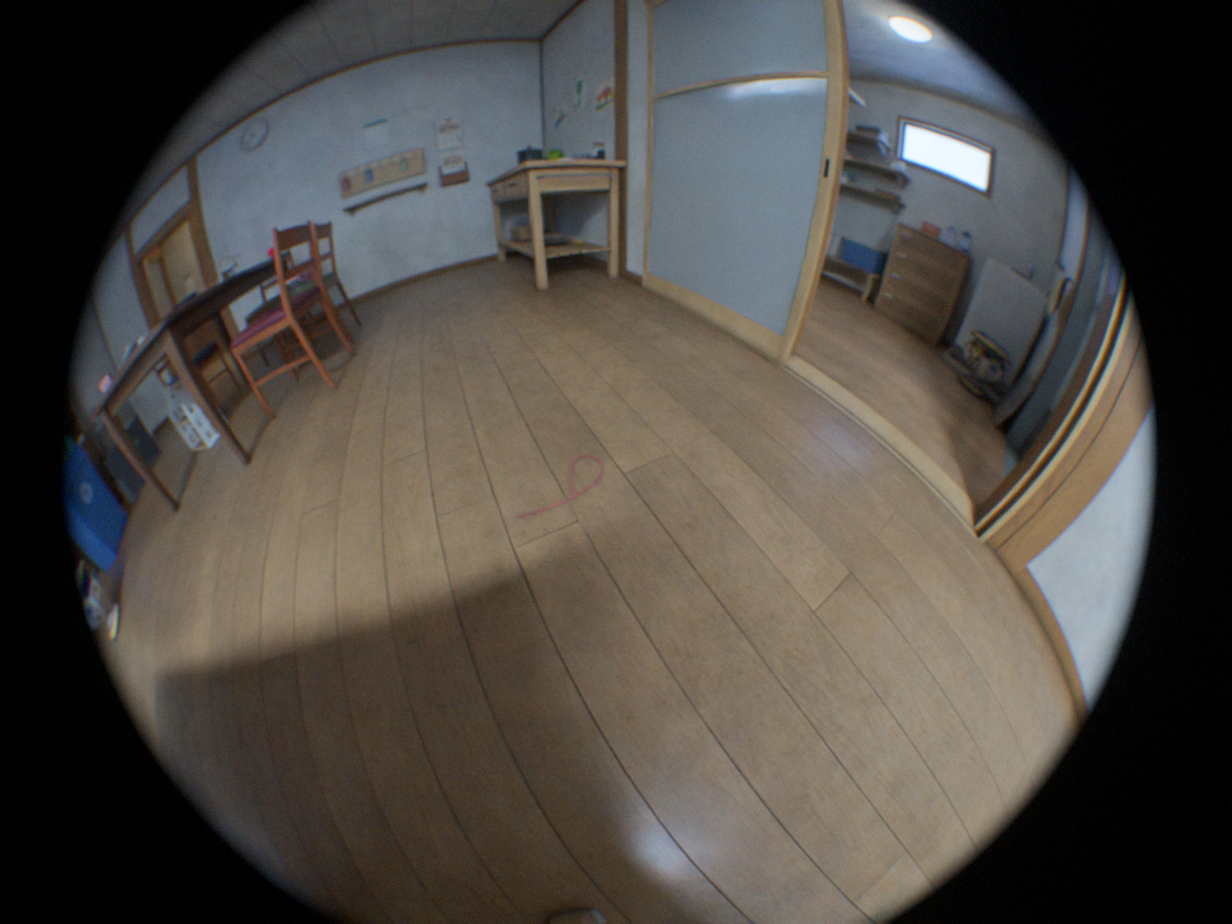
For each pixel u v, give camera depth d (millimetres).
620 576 596
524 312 1574
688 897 142
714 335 1357
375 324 1709
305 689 348
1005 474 721
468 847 209
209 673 240
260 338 766
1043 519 316
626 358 1185
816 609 520
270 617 434
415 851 172
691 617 533
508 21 790
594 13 688
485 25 775
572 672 466
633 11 558
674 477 772
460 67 1171
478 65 1224
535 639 506
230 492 689
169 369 1062
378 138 1360
